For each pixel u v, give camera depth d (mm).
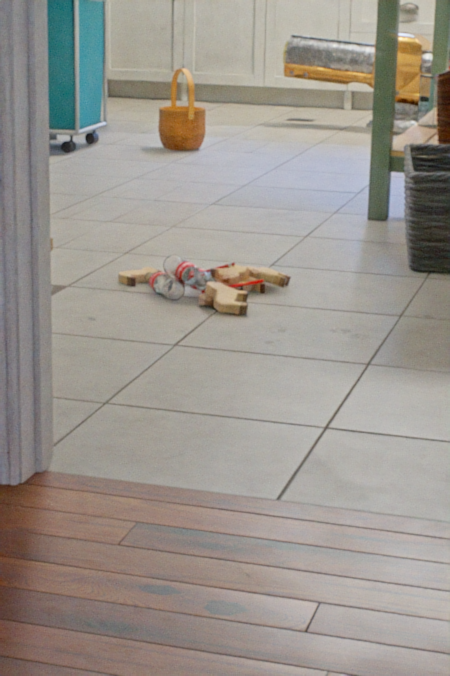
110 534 1921
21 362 2053
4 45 1916
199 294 3279
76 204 4405
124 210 4321
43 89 2009
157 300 3215
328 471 2173
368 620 1688
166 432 2334
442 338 2945
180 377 2637
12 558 1839
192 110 5570
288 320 3065
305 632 1659
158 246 3804
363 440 2316
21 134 1978
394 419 2423
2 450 2078
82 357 2754
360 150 5761
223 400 2507
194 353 2798
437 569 1833
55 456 2212
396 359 2784
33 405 2112
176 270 3228
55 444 2270
